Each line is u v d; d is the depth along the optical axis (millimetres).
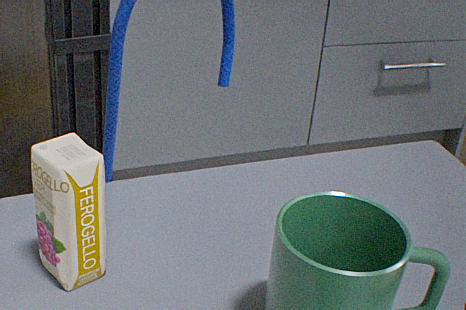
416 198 577
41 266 510
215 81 1610
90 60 721
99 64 736
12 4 1337
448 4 1620
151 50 1520
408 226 545
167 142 1685
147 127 1645
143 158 1698
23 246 529
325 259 448
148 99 1597
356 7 1569
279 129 1743
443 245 524
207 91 1622
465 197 579
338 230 432
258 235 537
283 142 1772
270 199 576
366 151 640
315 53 1625
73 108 762
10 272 505
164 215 559
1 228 547
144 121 1632
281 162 623
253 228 544
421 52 1695
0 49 1391
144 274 501
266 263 510
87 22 694
